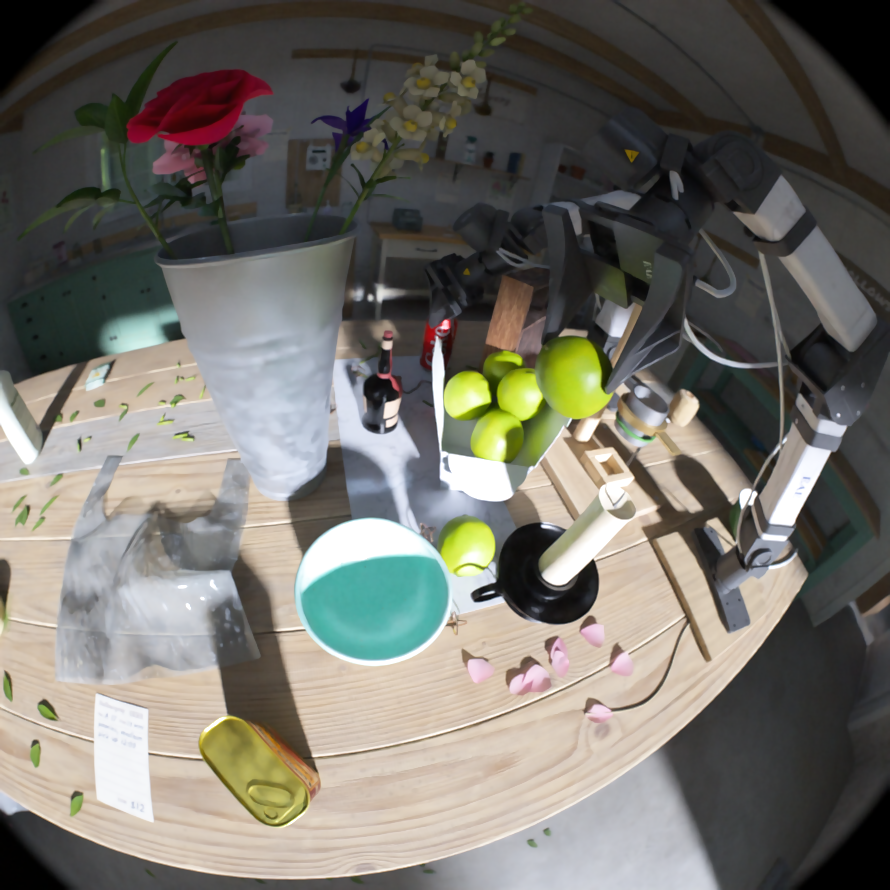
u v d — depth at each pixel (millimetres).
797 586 431
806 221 116
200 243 267
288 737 247
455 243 2356
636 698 308
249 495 438
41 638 200
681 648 354
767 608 383
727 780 657
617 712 295
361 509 453
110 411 494
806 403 224
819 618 1154
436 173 2337
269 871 130
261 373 276
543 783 239
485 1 694
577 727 286
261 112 1519
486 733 280
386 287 3067
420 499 479
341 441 531
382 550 378
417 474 509
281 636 322
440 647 345
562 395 257
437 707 297
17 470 339
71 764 116
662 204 179
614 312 602
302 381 312
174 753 194
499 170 2254
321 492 463
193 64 922
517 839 636
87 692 193
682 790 687
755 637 358
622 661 342
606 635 369
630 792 731
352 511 448
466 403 449
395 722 280
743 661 330
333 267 252
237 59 1059
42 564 265
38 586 242
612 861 512
